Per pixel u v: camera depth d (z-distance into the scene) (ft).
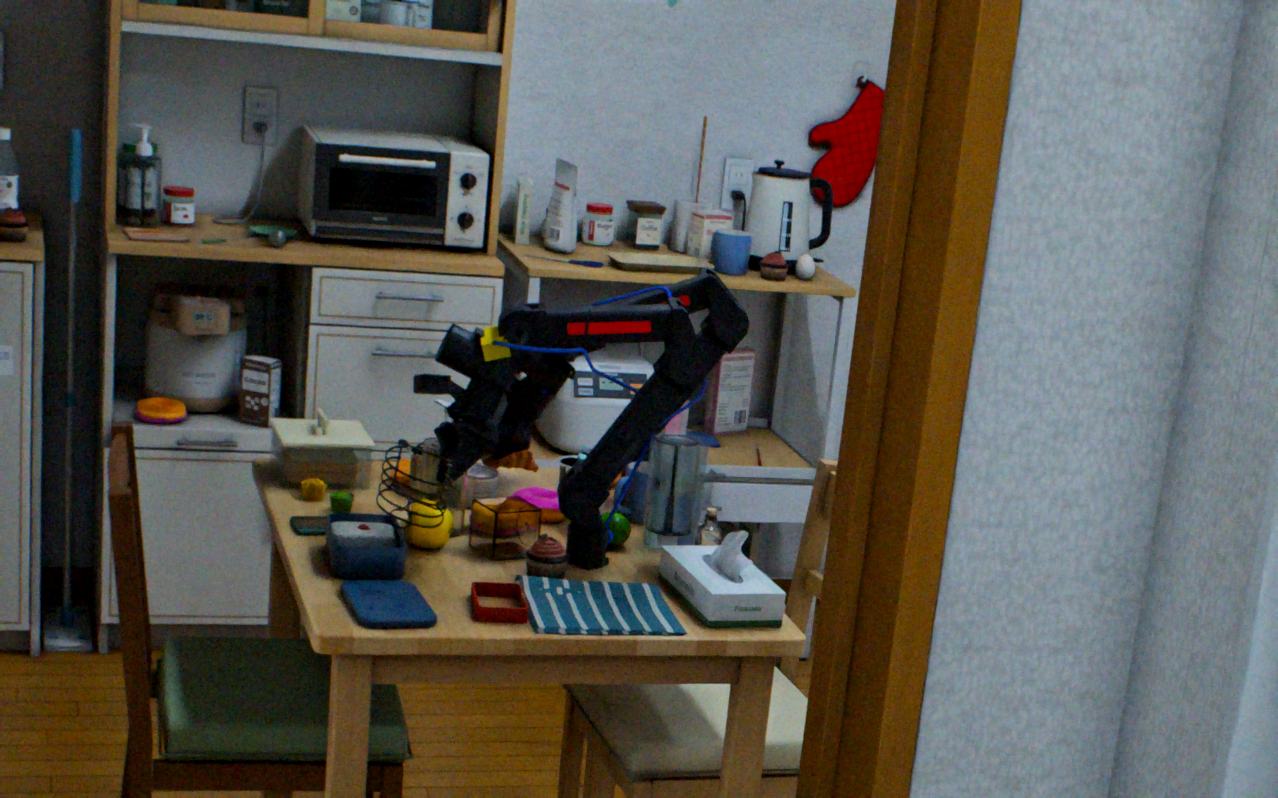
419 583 10.924
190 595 15.850
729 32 17.145
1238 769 3.932
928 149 3.904
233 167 16.193
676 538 11.618
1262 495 3.838
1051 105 3.835
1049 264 3.938
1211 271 3.997
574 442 16.511
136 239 14.982
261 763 11.222
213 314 15.394
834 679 4.254
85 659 15.704
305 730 11.223
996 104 3.766
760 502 17.056
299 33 15.138
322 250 15.465
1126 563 4.204
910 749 4.146
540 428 16.867
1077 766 4.324
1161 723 4.171
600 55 16.873
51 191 15.876
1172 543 4.132
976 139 3.776
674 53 17.058
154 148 15.703
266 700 11.451
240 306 15.739
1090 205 3.925
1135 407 4.095
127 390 16.219
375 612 10.319
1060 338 3.995
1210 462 4.002
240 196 16.281
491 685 16.281
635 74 17.013
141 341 16.398
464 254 16.002
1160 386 4.097
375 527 11.243
